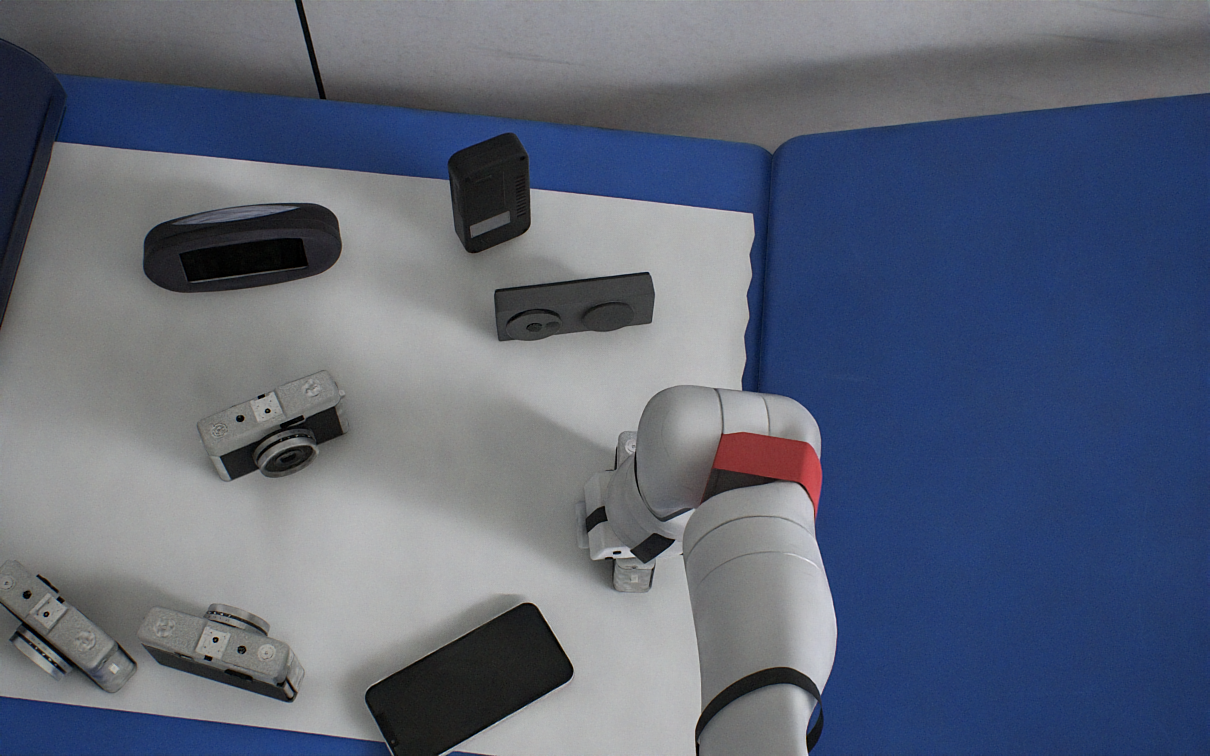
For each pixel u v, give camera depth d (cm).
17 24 140.4
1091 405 106.8
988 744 97.0
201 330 118.0
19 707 103.0
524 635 105.8
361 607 107.3
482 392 116.1
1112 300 110.4
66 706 103.2
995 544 103.9
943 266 116.6
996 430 108.1
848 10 127.0
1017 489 105.4
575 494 112.3
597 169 127.6
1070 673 97.7
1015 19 125.6
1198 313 107.6
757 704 61.1
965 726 98.1
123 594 107.1
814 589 68.2
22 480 111.1
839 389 114.1
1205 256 109.7
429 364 117.4
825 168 125.1
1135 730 94.4
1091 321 110.1
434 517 110.9
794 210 124.0
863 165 124.0
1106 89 132.4
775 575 68.0
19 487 110.9
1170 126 116.3
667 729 103.8
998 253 115.6
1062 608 100.1
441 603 107.7
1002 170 119.2
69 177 124.8
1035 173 118.1
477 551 109.8
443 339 118.5
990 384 110.2
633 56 135.6
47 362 116.0
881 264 118.5
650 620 107.6
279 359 117.1
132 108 129.1
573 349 118.4
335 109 129.9
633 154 128.7
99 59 144.2
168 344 117.2
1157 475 102.6
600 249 123.1
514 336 117.3
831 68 134.2
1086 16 124.3
